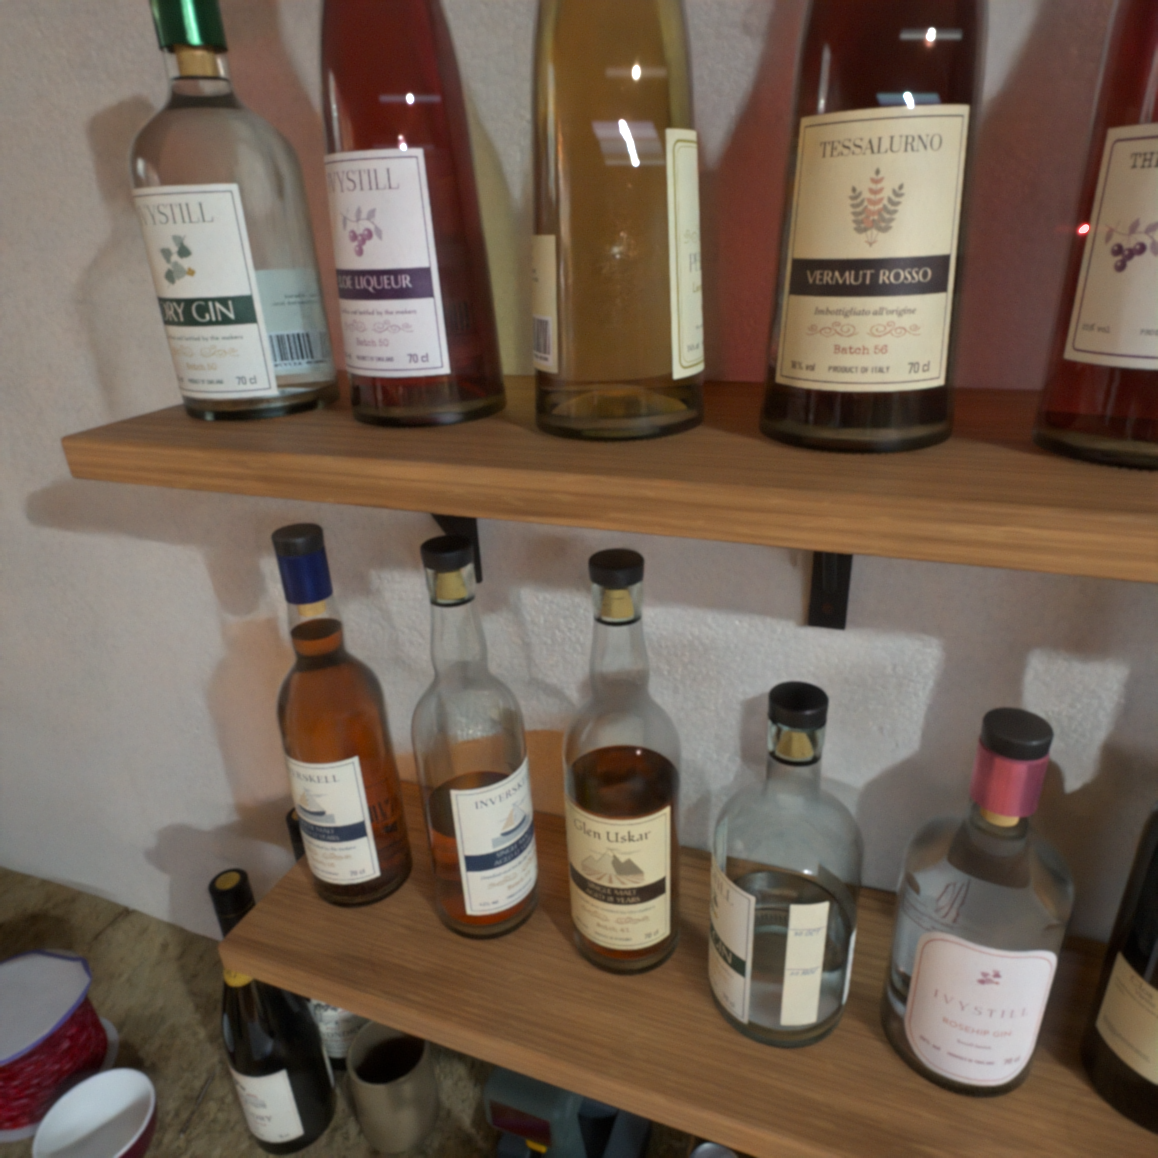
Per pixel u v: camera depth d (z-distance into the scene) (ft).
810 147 1.026
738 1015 1.654
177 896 3.292
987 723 1.362
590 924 1.783
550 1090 1.992
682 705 2.018
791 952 1.526
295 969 1.870
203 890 3.200
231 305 1.395
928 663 1.746
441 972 1.845
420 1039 2.600
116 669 2.828
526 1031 1.703
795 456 1.132
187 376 1.466
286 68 1.743
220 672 2.632
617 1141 2.413
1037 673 1.672
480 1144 2.541
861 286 1.036
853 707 1.853
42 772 3.296
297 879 2.126
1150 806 1.701
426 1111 2.517
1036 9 1.272
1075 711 1.679
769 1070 1.604
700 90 1.480
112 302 2.170
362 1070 2.583
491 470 1.145
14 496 2.641
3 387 2.448
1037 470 1.030
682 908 1.984
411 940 1.930
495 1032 1.704
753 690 1.926
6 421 2.510
